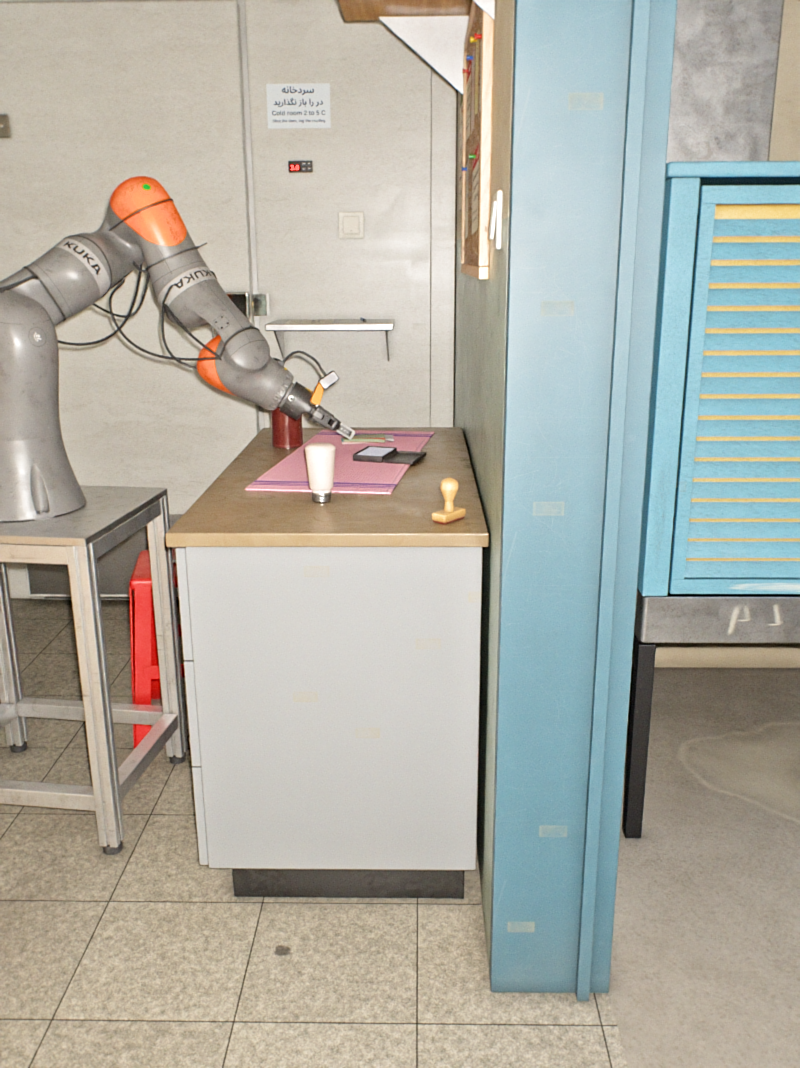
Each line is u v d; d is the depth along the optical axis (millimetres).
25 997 1605
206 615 1666
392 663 1686
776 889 1869
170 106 2952
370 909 1819
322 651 1682
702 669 2867
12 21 2892
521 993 1609
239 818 1782
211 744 1739
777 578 1875
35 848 2013
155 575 2206
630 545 1382
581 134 1226
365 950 1711
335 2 2918
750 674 2831
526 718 1464
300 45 2954
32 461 1914
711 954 1696
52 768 2329
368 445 2343
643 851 1992
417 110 3001
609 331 1296
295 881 1842
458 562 1630
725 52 2005
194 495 3307
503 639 1427
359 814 1774
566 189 1245
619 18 1187
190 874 1925
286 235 3116
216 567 1641
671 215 1676
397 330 3197
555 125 1223
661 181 1240
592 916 1543
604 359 1307
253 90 2994
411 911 1813
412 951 1708
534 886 1550
